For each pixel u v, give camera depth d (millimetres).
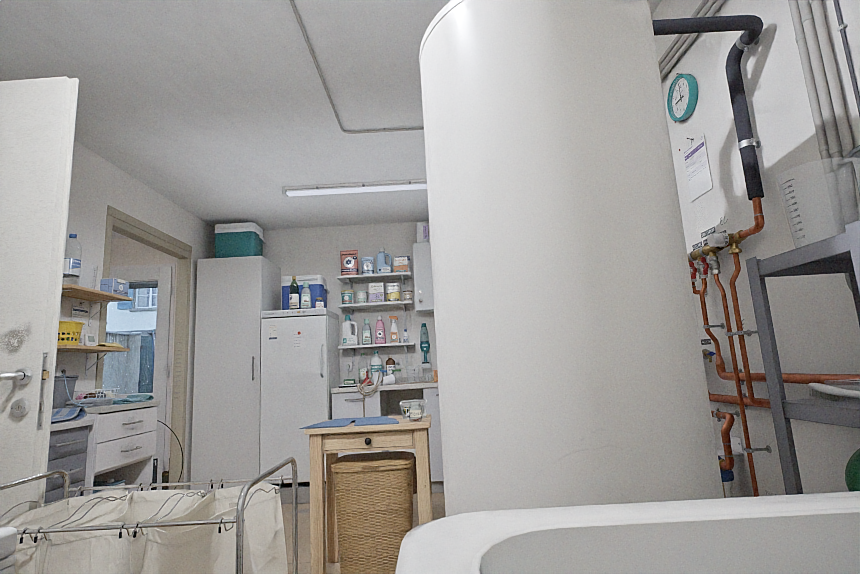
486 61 925
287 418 3844
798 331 1325
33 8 1827
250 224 4281
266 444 3811
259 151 3086
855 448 1164
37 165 1559
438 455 3837
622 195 839
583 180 836
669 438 776
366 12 1940
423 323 4502
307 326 3971
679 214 935
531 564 211
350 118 2745
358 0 1875
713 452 845
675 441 780
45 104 1596
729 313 1629
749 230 1427
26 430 1412
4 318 1474
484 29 936
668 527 218
